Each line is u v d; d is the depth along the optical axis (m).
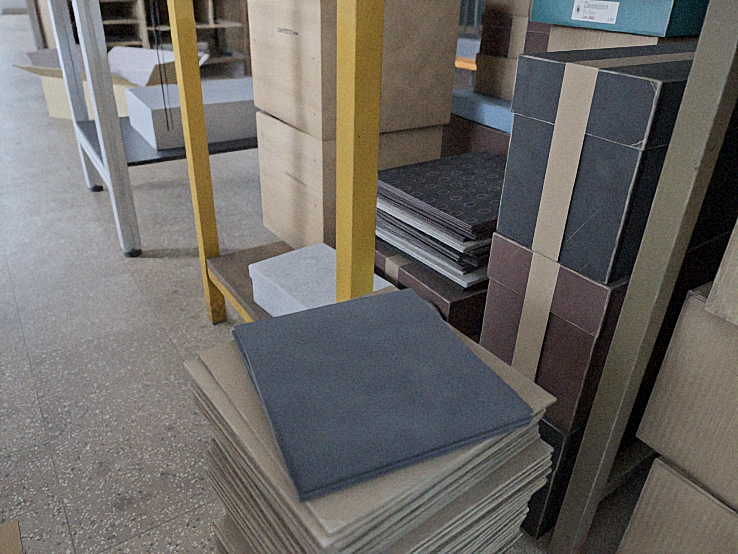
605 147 0.522
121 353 1.086
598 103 0.513
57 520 0.758
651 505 0.644
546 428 0.674
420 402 0.408
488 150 1.170
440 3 0.953
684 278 0.662
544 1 0.915
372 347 0.466
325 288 0.873
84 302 1.241
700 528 0.597
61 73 2.409
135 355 1.082
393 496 0.352
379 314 0.508
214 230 1.083
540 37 1.076
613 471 0.692
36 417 0.927
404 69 0.972
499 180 0.940
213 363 0.462
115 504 0.784
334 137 0.956
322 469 0.353
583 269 0.579
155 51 2.851
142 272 1.366
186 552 0.724
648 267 0.510
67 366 1.046
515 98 0.592
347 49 0.508
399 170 0.969
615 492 0.826
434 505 0.393
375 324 0.494
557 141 0.561
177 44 0.907
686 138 0.452
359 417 0.394
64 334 1.134
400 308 0.519
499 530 0.481
